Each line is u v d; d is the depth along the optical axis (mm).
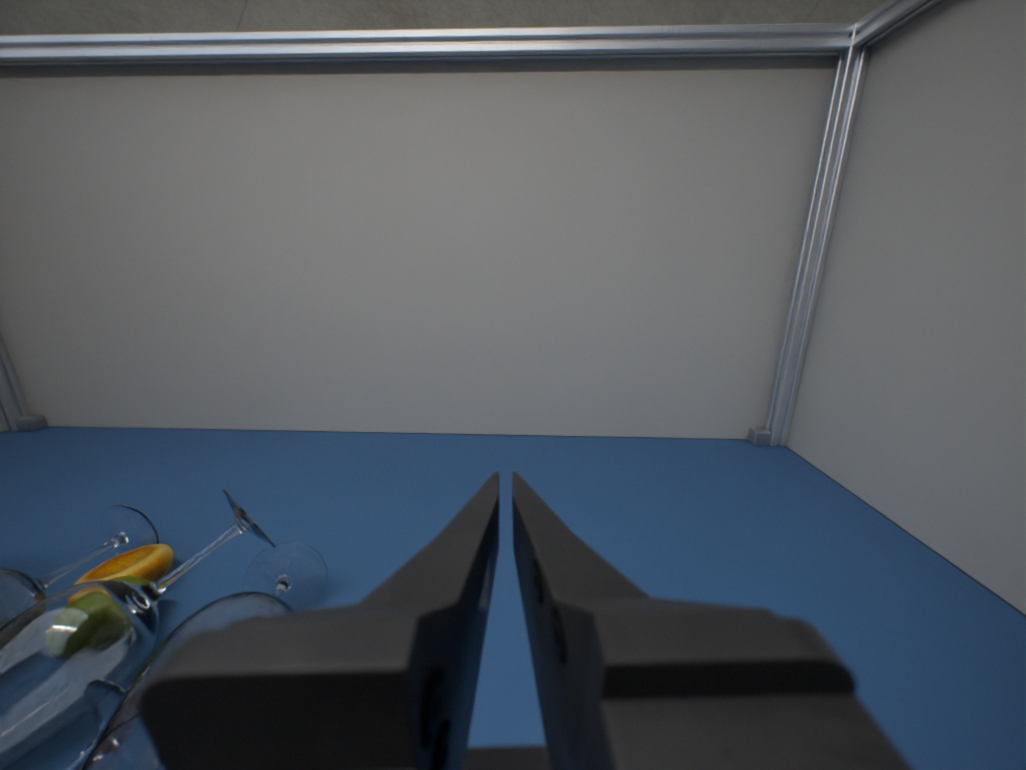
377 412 792
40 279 741
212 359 773
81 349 777
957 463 450
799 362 703
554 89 626
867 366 572
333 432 803
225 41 600
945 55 470
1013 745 281
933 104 483
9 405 786
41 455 701
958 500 448
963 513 443
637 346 736
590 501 571
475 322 734
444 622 58
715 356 736
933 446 477
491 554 99
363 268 714
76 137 670
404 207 683
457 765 72
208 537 492
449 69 624
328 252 708
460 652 70
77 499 570
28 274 739
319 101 642
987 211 424
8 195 701
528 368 755
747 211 665
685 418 772
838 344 626
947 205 465
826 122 618
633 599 64
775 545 483
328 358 764
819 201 631
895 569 445
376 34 589
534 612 85
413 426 797
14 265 735
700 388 754
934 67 482
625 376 753
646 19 708
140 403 805
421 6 711
